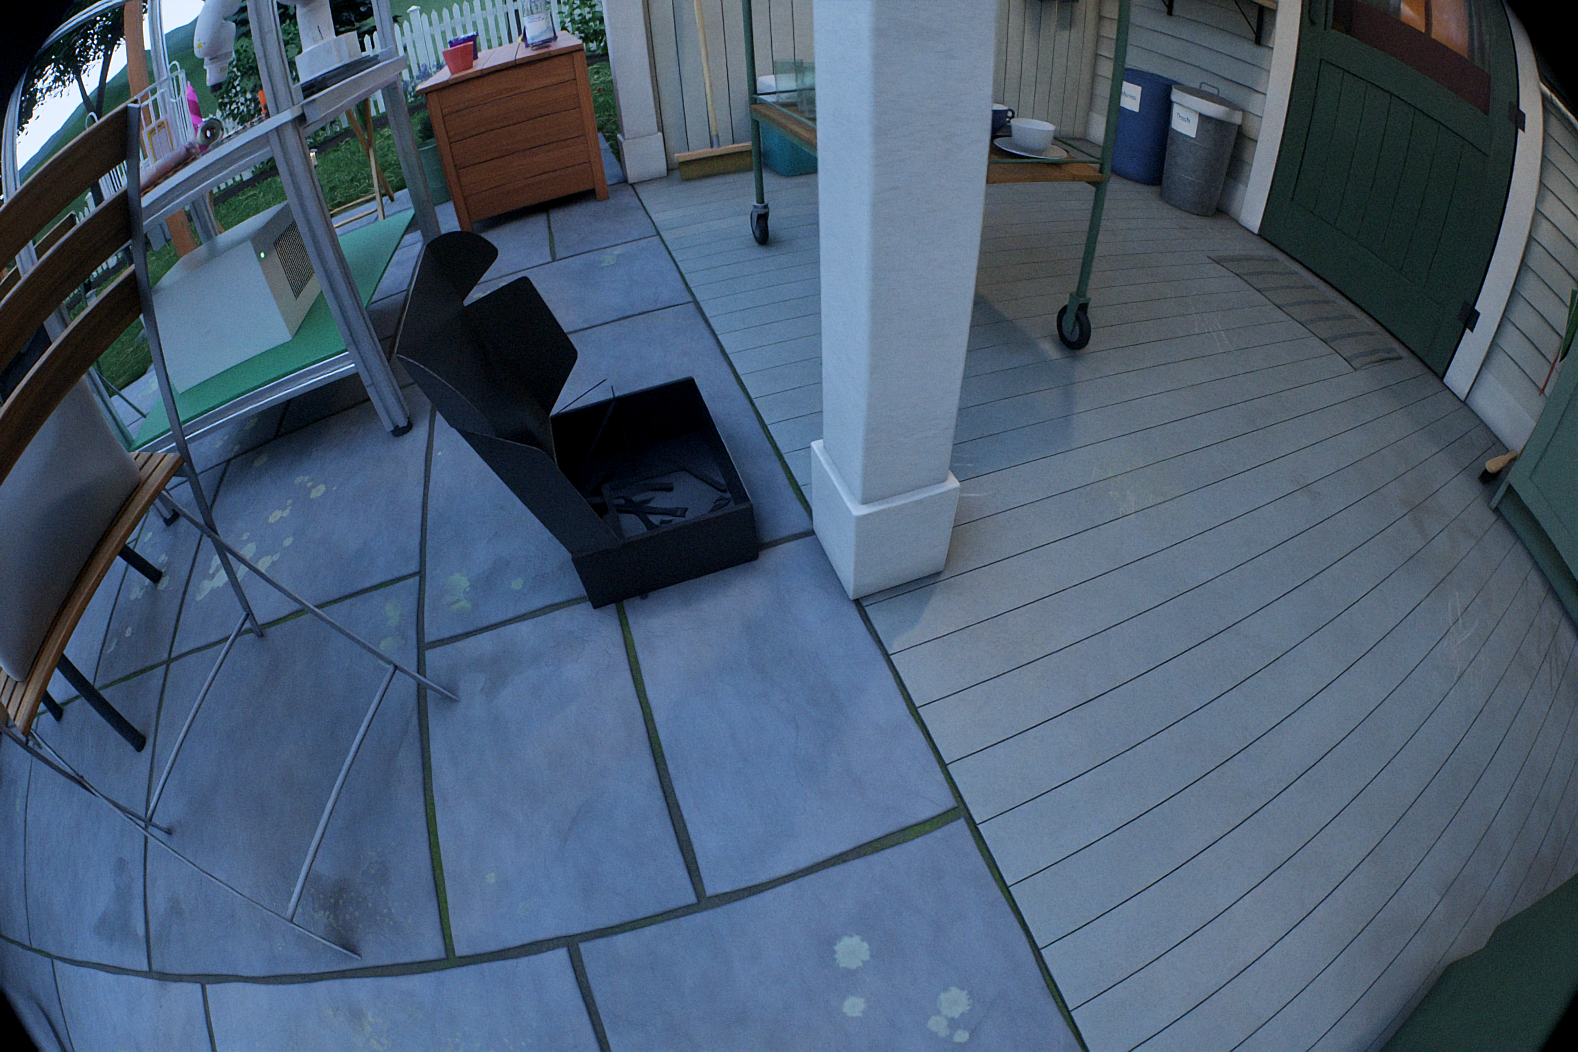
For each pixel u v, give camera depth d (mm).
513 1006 573
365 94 1031
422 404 1293
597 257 1699
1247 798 680
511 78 1596
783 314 1420
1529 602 792
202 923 571
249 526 1086
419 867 676
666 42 1820
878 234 541
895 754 769
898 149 484
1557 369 833
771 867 687
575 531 775
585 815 729
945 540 888
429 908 642
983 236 1697
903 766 759
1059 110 2421
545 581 962
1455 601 827
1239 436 1125
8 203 123
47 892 489
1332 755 695
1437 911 496
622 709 822
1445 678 732
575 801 741
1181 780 711
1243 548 943
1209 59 1691
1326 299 1577
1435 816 591
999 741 771
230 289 963
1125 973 568
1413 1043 338
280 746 774
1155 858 652
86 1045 302
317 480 1158
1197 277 1587
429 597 950
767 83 1871
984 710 799
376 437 1233
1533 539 862
